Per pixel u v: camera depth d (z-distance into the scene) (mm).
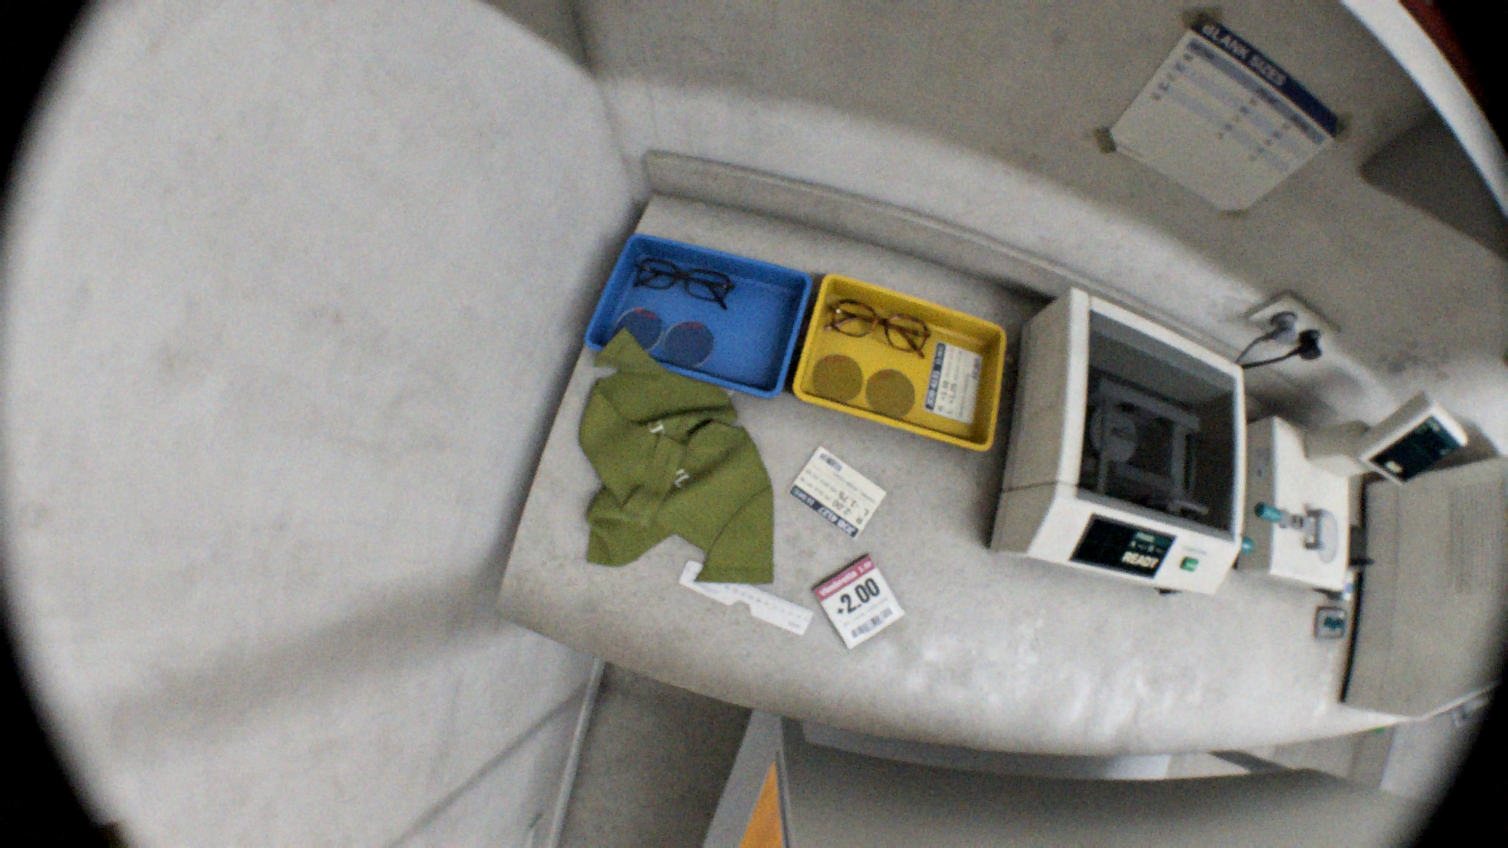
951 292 627
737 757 1050
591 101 494
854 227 617
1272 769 605
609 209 648
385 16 199
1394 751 924
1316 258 320
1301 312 389
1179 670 488
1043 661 502
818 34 366
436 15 238
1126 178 386
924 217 565
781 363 581
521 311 515
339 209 236
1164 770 974
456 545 487
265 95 149
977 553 539
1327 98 181
